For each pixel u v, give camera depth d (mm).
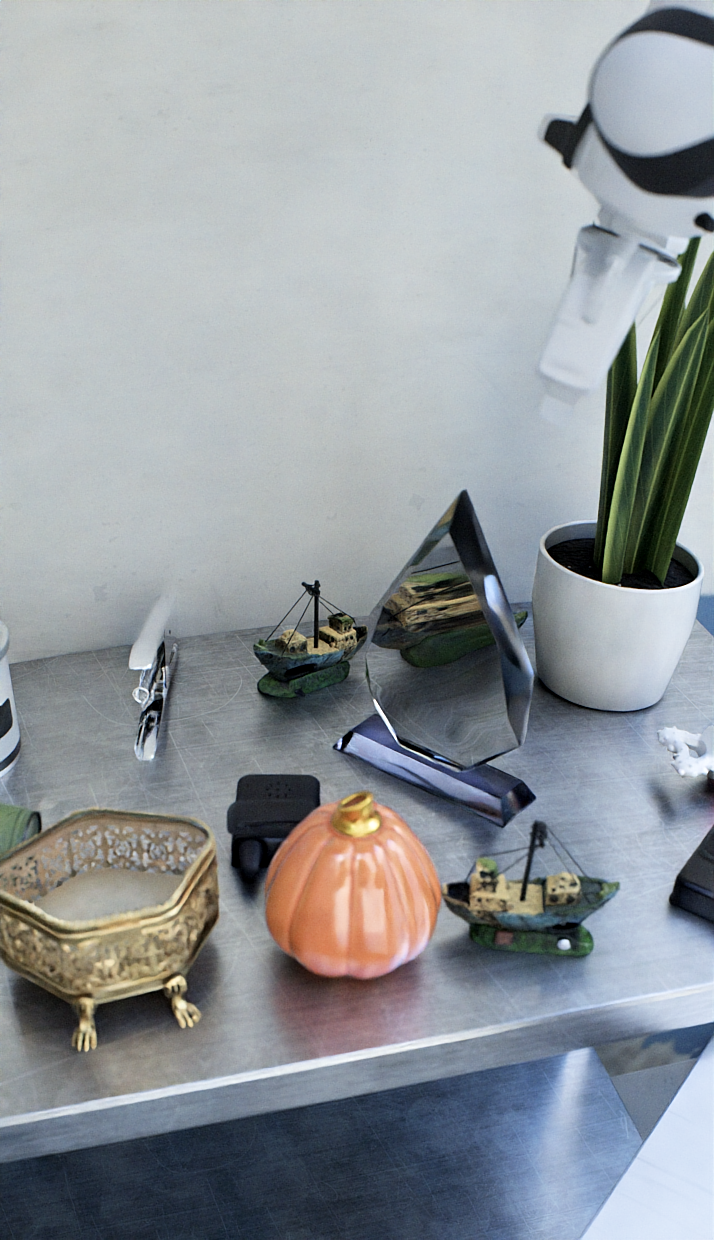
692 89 388
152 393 966
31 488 997
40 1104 756
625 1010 851
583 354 583
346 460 1071
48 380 926
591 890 851
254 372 979
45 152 770
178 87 759
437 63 792
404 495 1115
